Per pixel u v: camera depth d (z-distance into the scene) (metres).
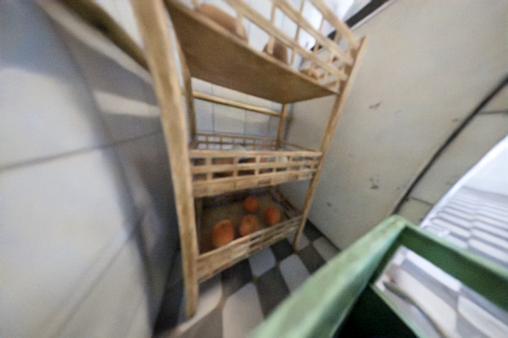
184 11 0.136
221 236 0.342
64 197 0.115
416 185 0.291
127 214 0.184
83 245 0.130
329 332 0.164
